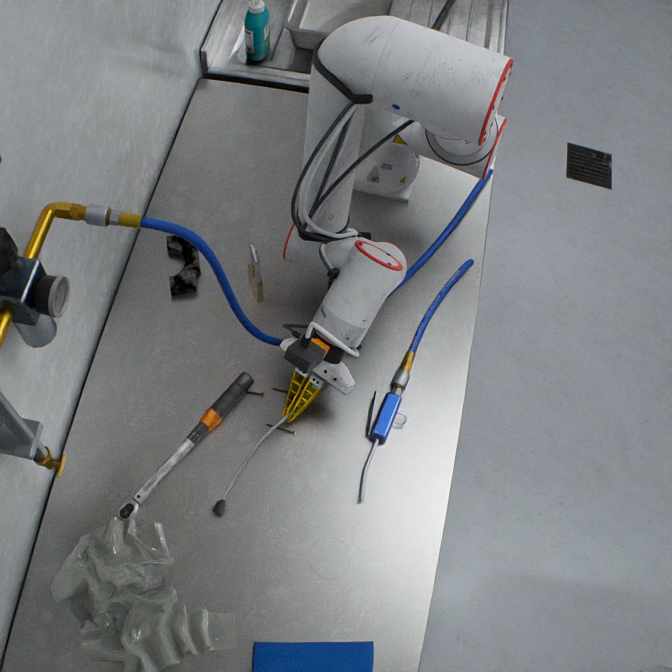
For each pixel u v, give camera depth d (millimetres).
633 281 2447
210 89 1541
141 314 1361
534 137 2640
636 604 2097
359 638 1184
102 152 1155
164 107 1392
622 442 2258
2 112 818
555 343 2362
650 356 2356
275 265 1397
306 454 1280
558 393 2307
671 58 2834
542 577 2123
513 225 2505
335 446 1285
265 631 1186
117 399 1308
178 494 1255
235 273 1390
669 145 2660
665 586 2114
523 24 2854
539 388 2311
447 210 1444
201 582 1209
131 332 1349
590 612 2090
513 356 2344
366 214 1437
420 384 1324
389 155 1360
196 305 1368
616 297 2424
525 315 2392
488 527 2169
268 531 1238
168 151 1489
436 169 1477
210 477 1265
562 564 2135
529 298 2413
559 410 2288
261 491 1259
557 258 2467
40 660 1163
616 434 2266
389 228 1427
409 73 857
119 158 1235
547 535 2162
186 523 1240
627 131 2672
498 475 2219
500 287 2424
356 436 1292
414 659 1174
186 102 1520
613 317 2399
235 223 1426
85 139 1077
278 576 1214
